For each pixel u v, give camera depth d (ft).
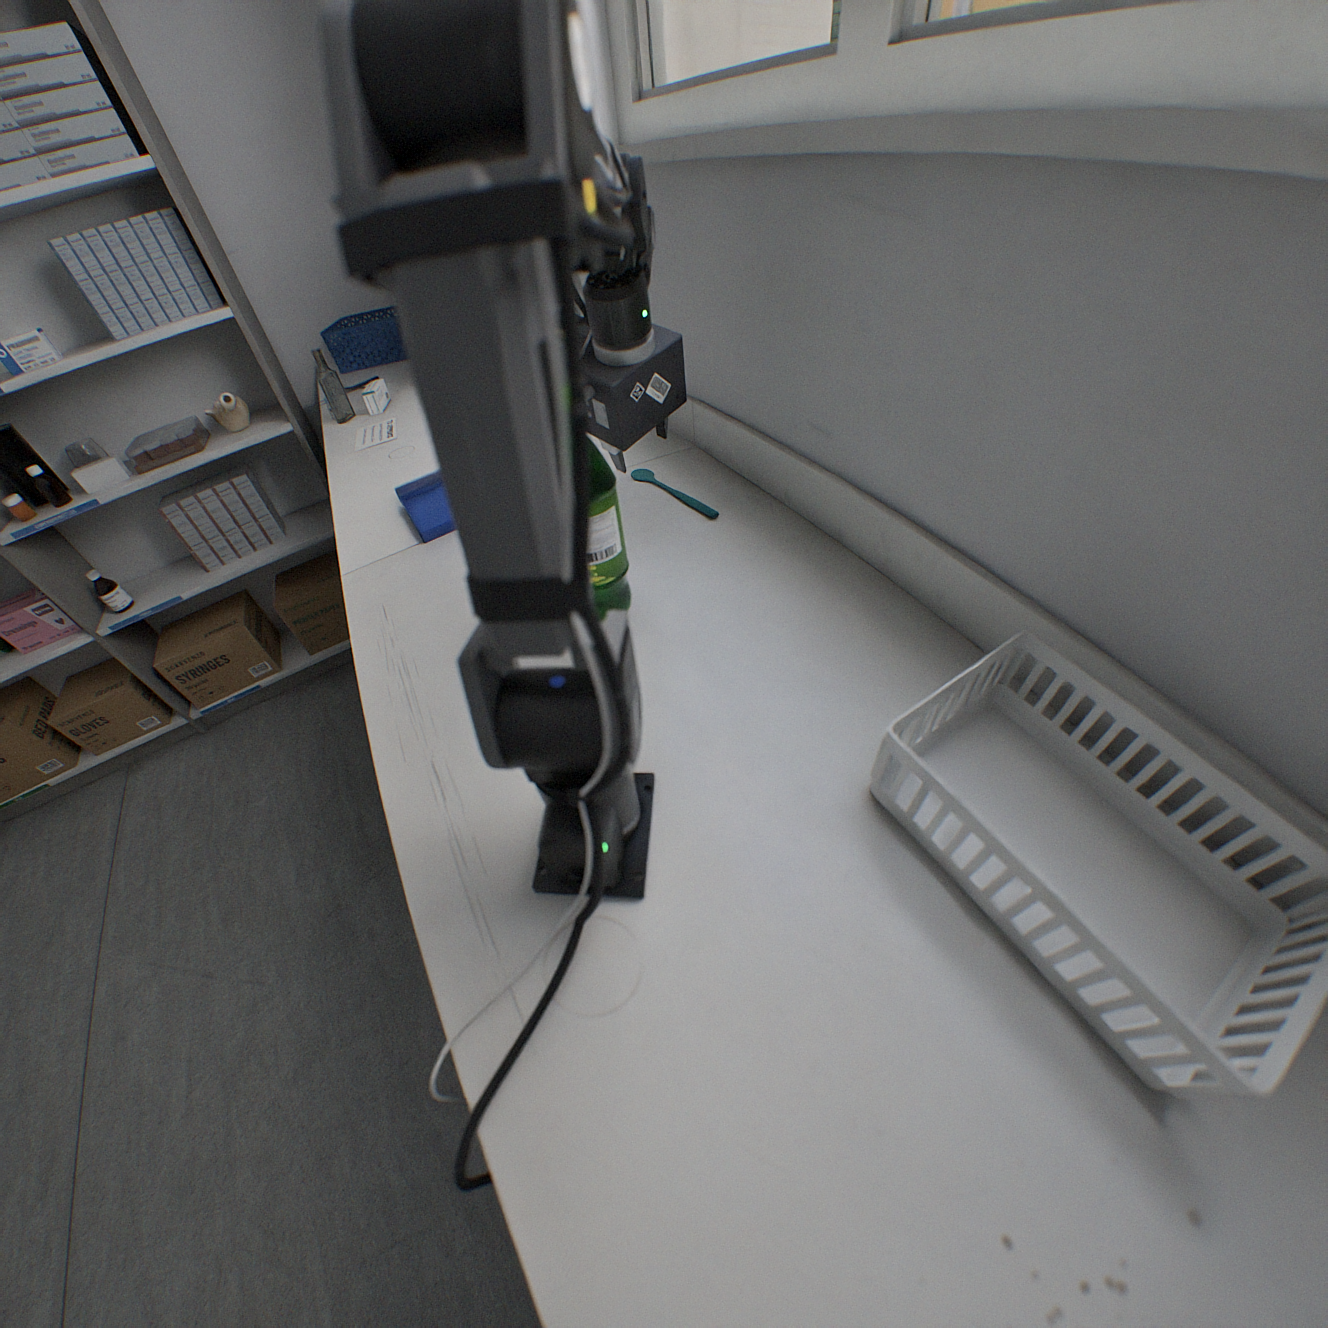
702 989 1.042
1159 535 1.009
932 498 1.544
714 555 1.971
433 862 1.270
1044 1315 0.643
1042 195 0.900
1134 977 0.747
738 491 2.263
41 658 4.259
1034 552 1.312
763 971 1.055
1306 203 0.599
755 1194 0.802
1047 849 1.142
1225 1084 0.653
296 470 5.211
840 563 1.890
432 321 0.523
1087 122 0.731
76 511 3.757
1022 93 0.941
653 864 1.231
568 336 0.525
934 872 1.150
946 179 1.042
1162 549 1.015
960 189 1.028
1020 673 1.461
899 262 1.253
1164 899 1.029
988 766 1.303
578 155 0.505
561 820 1.032
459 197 0.446
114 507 4.487
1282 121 0.544
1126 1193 0.725
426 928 1.162
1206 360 0.802
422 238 0.468
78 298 3.443
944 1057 0.908
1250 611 0.903
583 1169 0.846
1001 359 1.151
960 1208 0.752
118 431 4.141
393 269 0.493
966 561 1.499
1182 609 1.025
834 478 1.851
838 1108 0.876
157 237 3.136
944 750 1.348
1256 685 0.940
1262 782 0.954
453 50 0.438
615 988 1.057
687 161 1.715
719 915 1.141
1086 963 0.972
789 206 1.455
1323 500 0.735
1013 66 0.927
